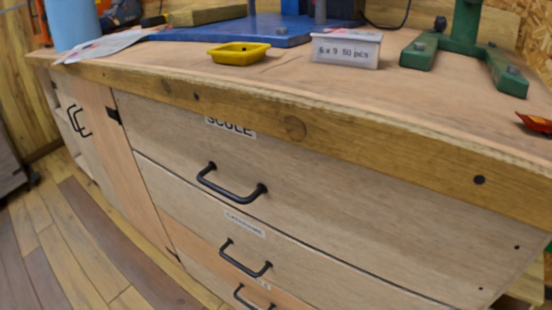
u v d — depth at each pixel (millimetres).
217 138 365
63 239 1143
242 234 469
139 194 768
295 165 301
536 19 435
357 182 261
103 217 1291
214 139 371
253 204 395
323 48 290
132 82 369
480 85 250
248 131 319
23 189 1482
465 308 248
